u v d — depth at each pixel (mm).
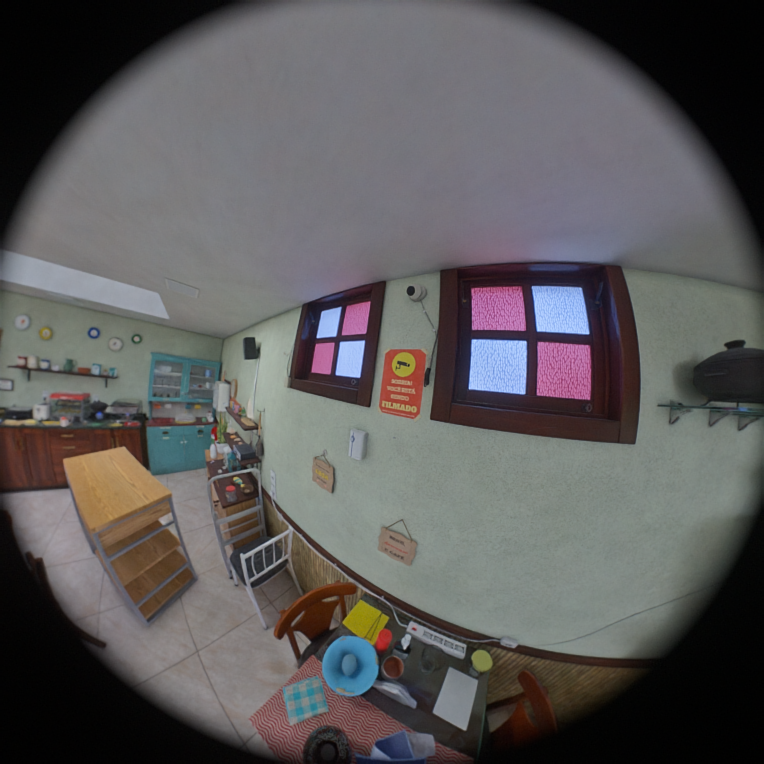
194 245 398
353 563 621
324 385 807
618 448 236
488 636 241
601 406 313
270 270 641
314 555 766
